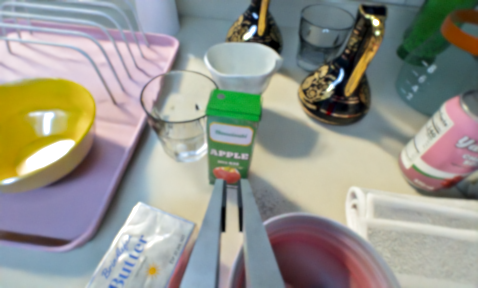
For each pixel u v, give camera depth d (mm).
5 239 255
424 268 234
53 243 257
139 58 458
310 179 324
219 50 353
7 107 314
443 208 254
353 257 168
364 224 249
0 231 263
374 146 363
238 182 148
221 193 133
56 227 268
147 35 479
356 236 161
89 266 251
